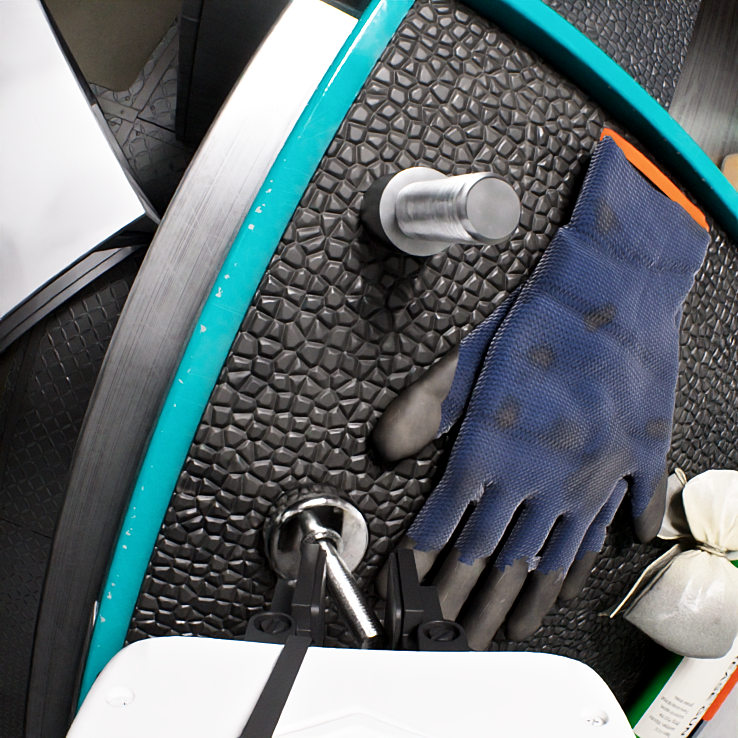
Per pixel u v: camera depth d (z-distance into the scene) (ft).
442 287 0.698
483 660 0.336
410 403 0.694
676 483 0.935
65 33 2.686
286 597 0.520
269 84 0.661
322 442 0.705
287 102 0.678
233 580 0.718
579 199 0.667
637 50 0.973
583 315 0.701
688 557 0.870
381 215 0.579
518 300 0.679
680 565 0.864
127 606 0.690
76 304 3.345
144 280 0.688
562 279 0.668
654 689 1.071
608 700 0.296
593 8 0.911
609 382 0.741
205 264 0.711
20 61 0.714
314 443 0.701
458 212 0.457
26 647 3.839
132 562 0.676
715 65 1.066
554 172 0.703
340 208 0.627
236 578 0.719
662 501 0.861
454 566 0.746
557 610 0.951
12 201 0.803
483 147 0.660
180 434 0.654
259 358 0.648
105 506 0.753
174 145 3.260
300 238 0.623
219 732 0.253
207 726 0.257
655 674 1.097
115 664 0.299
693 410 0.931
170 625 0.706
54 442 3.539
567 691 0.304
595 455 0.761
